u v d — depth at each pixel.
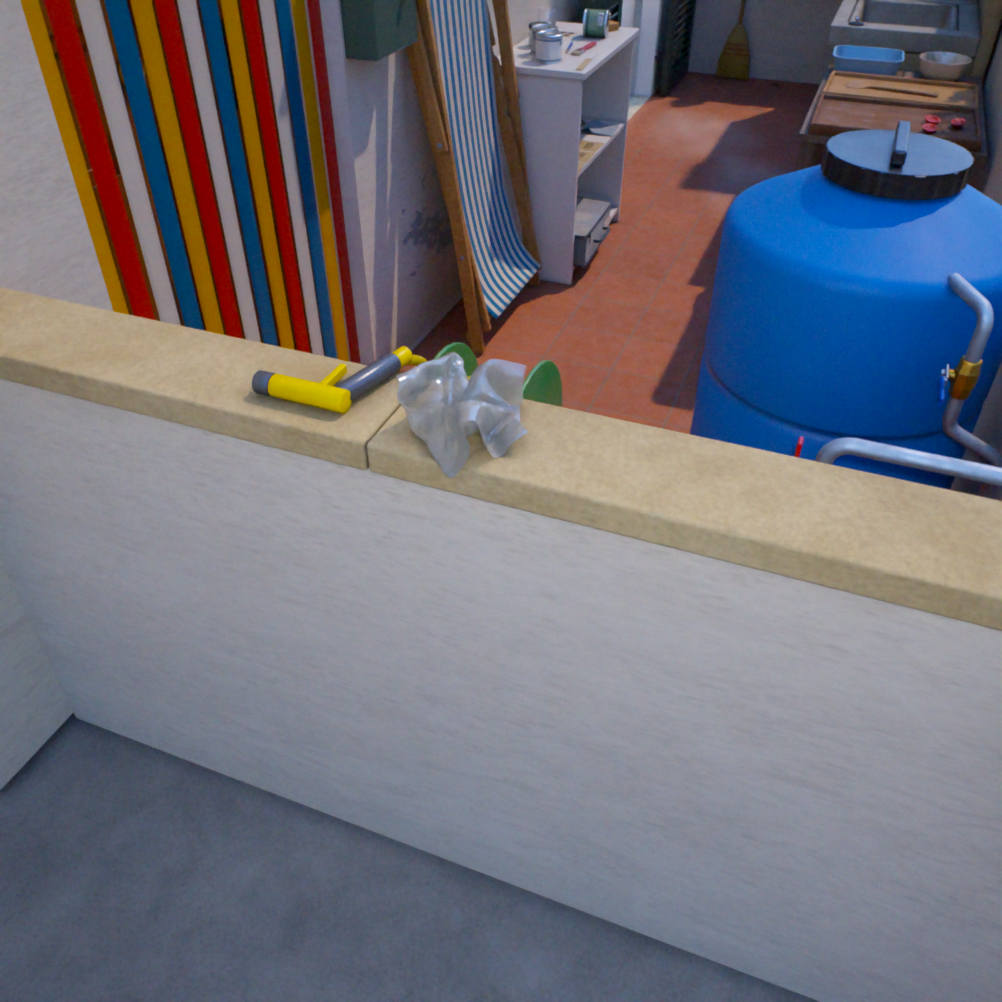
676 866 1.448
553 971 1.570
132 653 1.712
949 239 1.413
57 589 1.672
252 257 2.269
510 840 1.597
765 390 1.587
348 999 1.535
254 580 1.413
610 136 3.682
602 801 1.416
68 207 1.646
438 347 3.223
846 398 1.510
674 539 1.016
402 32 2.434
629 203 4.285
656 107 5.498
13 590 1.737
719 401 1.708
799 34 5.770
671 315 3.407
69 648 1.800
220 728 1.760
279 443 1.169
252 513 1.312
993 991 1.330
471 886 1.690
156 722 1.853
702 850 1.394
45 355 1.281
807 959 1.467
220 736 1.781
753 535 0.977
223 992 1.544
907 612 0.980
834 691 1.090
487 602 1.234
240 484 1.283
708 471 1.066
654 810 1.378
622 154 3.915
